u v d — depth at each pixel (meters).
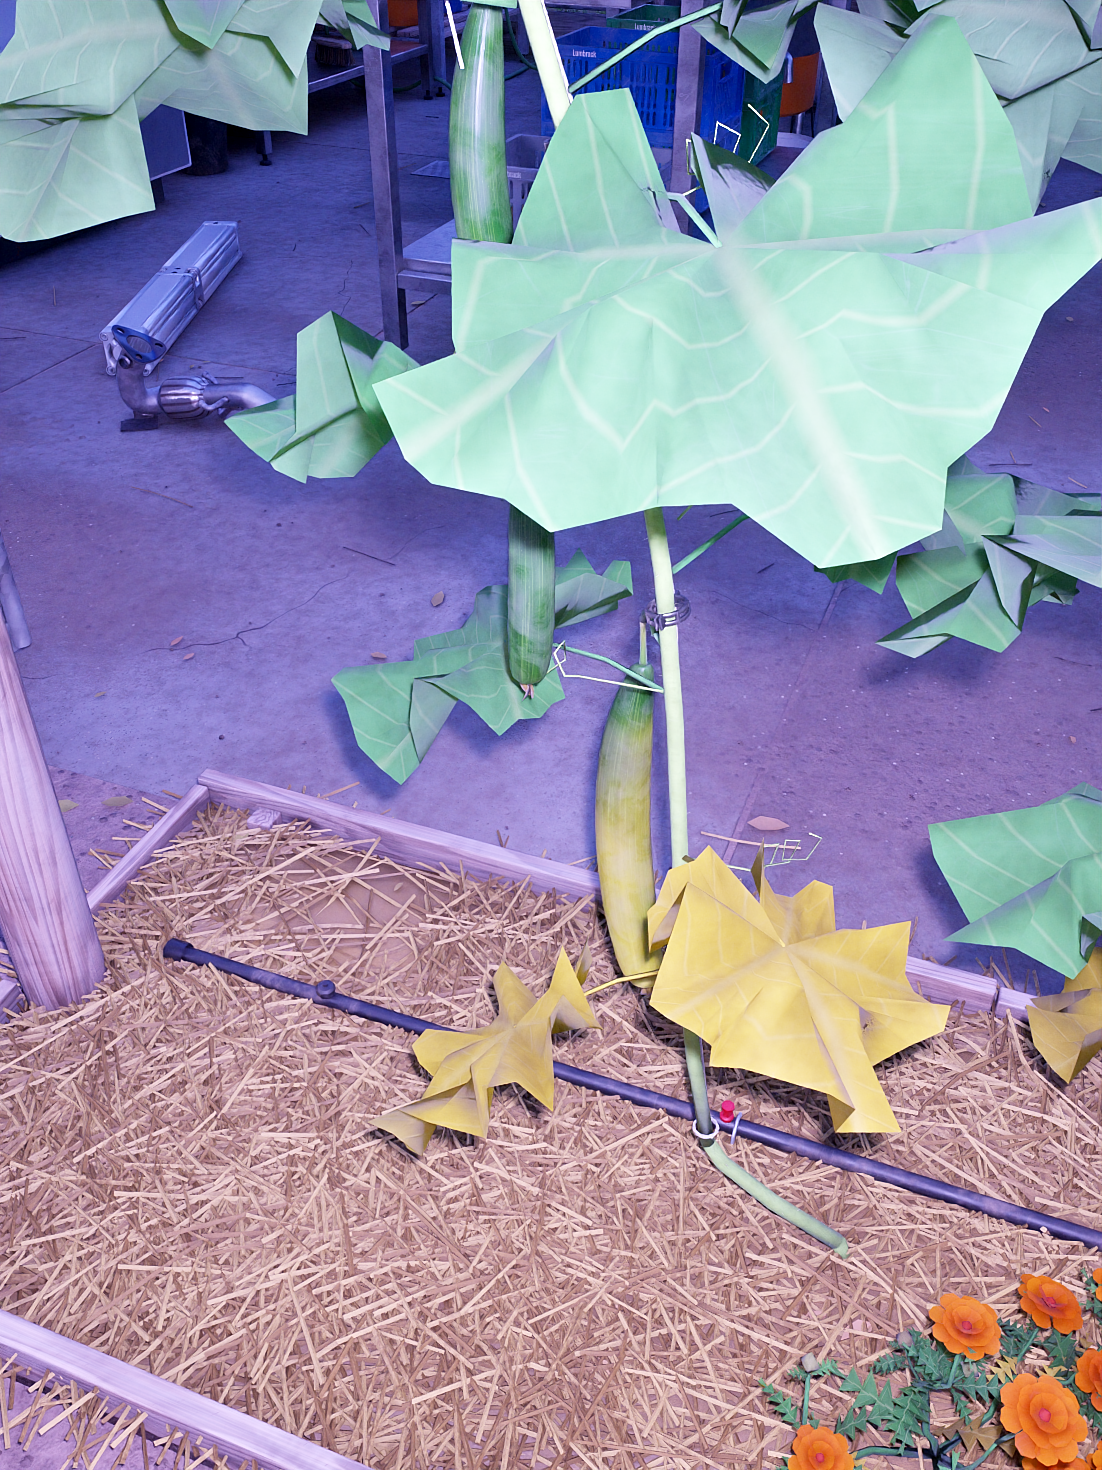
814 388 0.427
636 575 2.033
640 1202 1.062
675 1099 1.131
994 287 0.412
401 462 2.362
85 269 3.276
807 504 0.403
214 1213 1.046
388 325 2.699
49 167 0.622
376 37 0.636
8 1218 1.045
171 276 2.935
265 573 2.022
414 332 2.929
